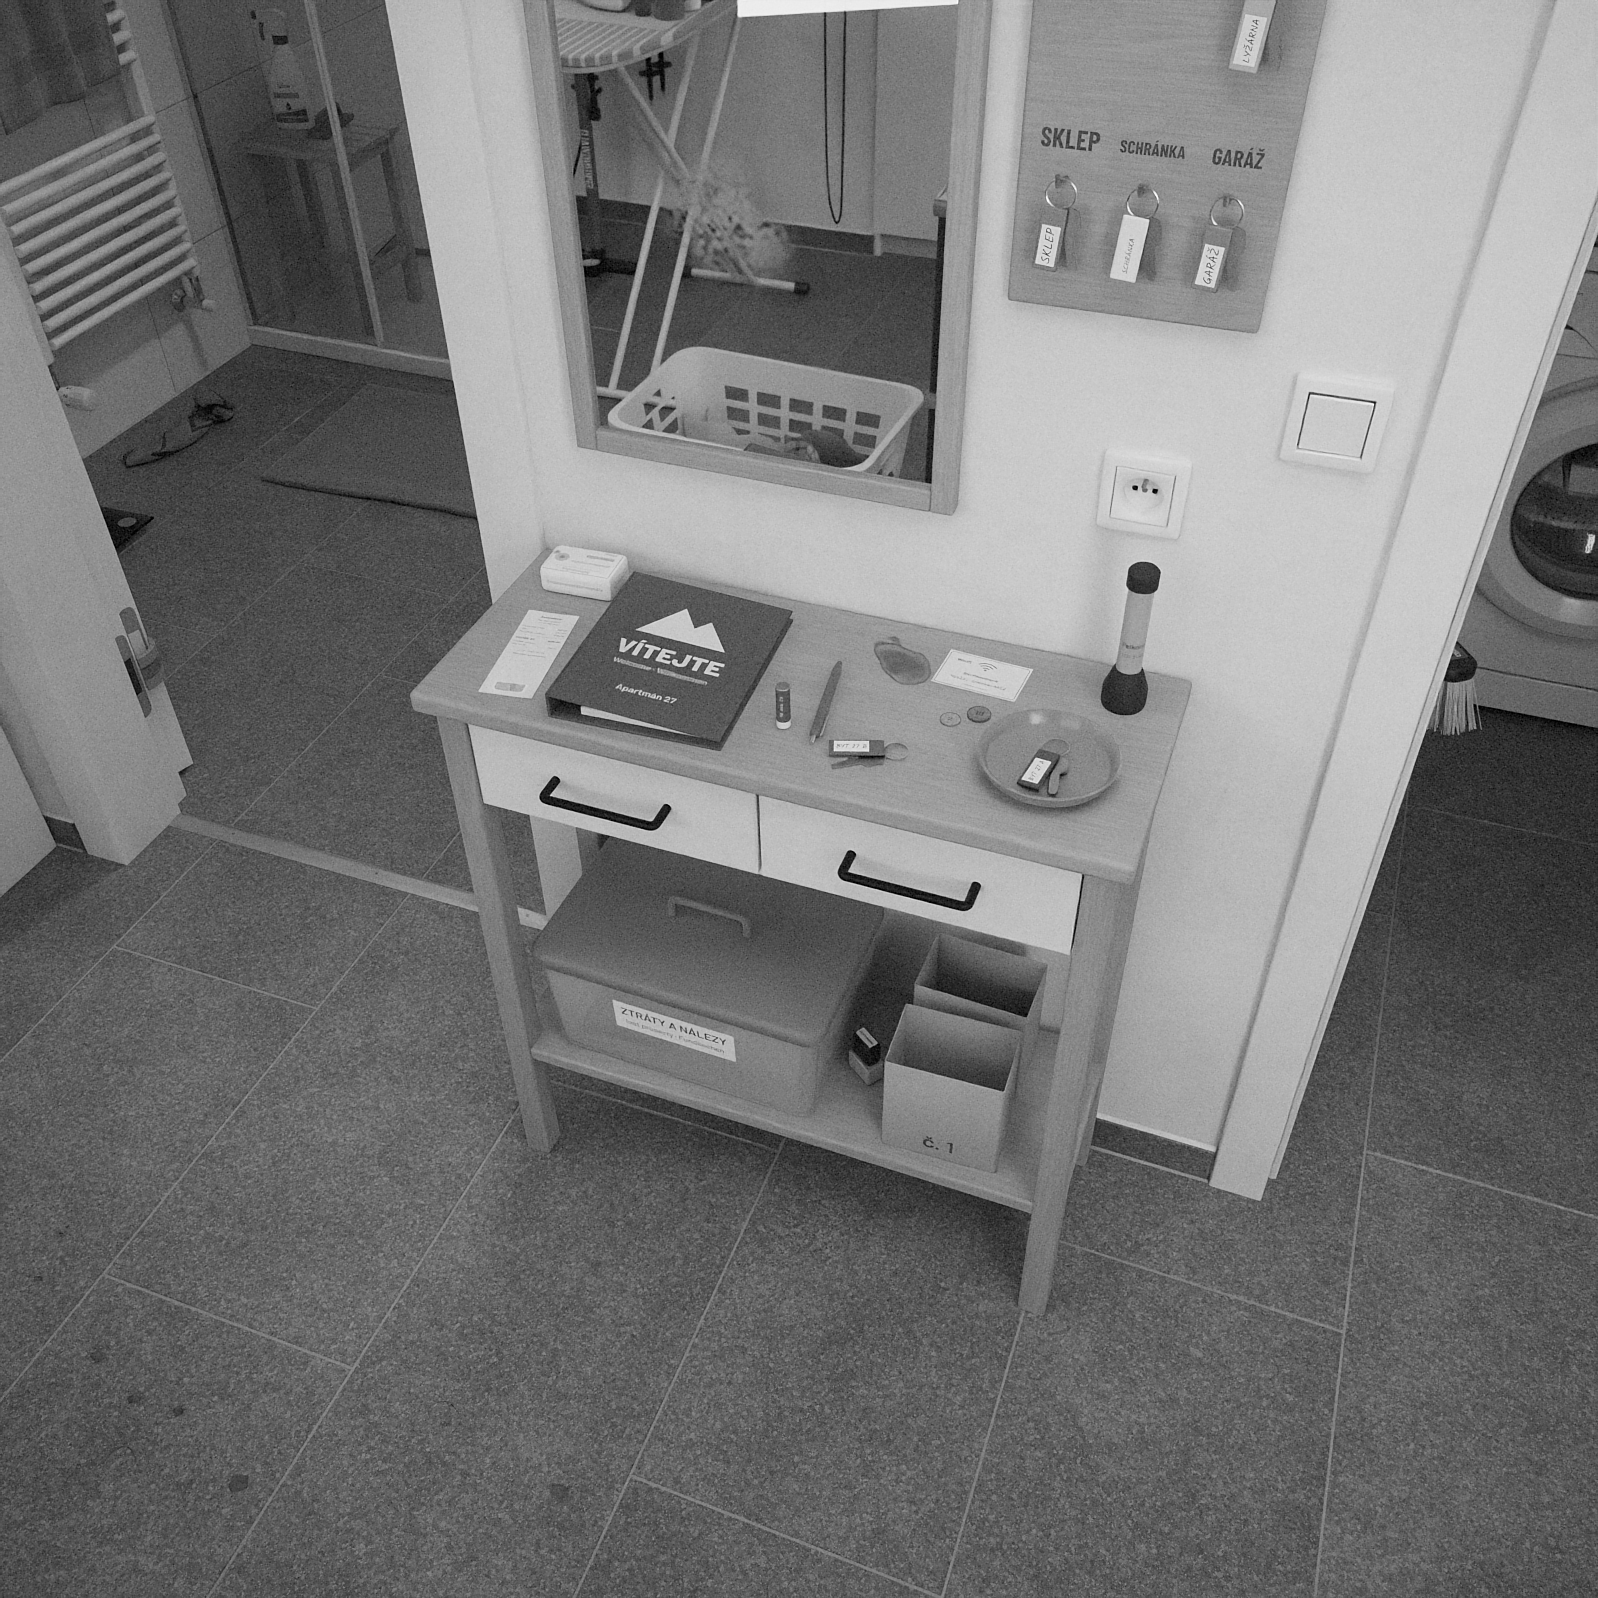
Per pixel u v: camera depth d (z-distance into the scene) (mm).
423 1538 1714
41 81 3122
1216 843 1691
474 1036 2250
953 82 1270
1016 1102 1878
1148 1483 1748
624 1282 1945
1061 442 1453
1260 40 1149
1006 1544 1700
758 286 1450
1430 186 1204
